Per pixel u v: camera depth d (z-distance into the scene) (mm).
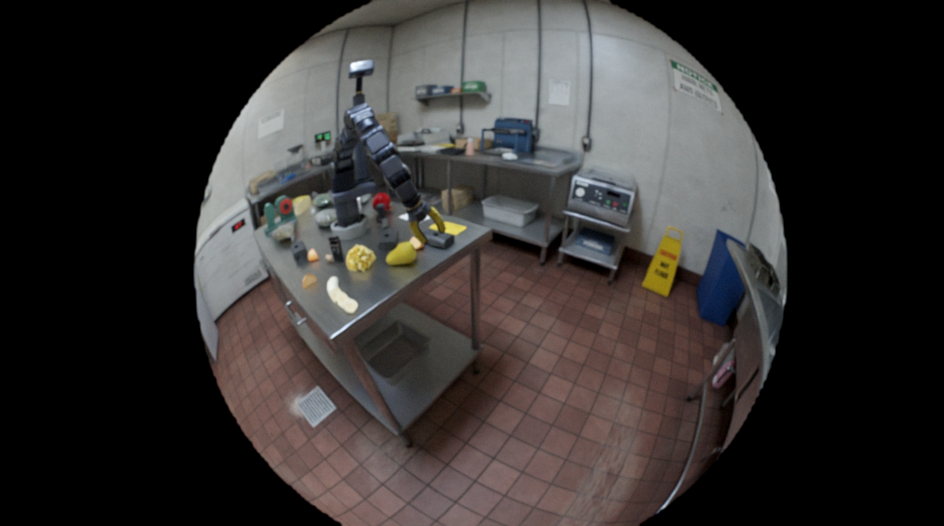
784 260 647
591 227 2720
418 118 3212
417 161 3596
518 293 2147
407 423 978
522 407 1315
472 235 972
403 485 877
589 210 2055
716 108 1240
